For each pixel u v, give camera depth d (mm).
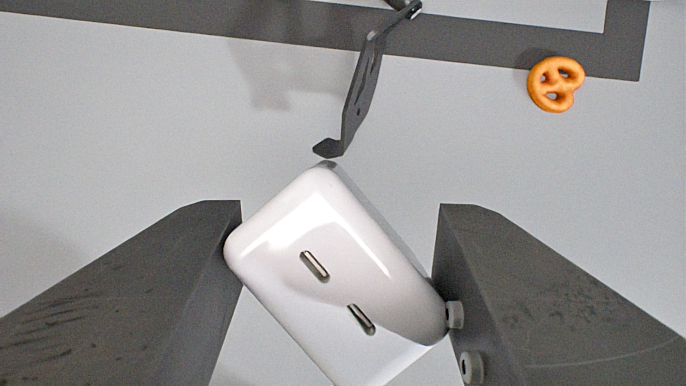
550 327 76
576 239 344
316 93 325
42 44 315
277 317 101
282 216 96
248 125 326
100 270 89
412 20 322
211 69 321
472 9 323
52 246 330
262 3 317
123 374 64
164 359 69
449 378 353
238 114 325
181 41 318
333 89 326
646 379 66
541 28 326
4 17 312
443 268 115
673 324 355
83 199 327
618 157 339
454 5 322
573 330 75
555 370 67
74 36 315
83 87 319
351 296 99
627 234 345
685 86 335
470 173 336
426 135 332
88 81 319
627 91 334
